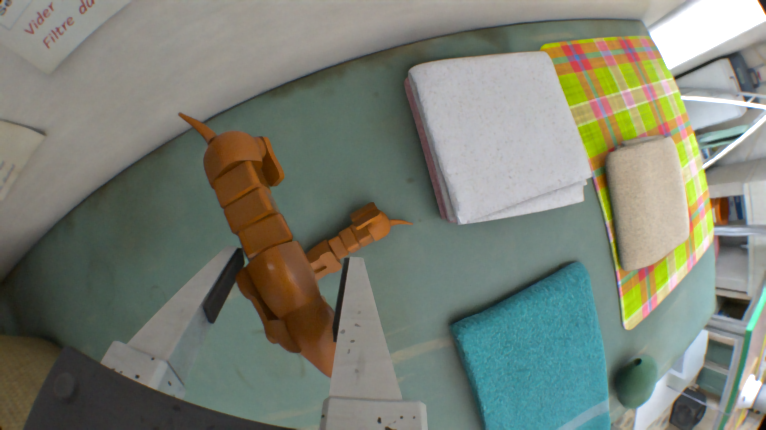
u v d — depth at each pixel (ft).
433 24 0.816
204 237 0.837
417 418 0.181
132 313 0.813
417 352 0.860
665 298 0.919
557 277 0.838
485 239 0.878
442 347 0.864
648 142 0.814
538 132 0.778
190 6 0.399
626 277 0.897
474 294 0.873
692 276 0.935
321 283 0.852
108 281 0.809
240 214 0.321
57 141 0.457
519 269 0.882
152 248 0.825
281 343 0.291
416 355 0.860
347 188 0.862
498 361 0.799
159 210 0.830
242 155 0.335
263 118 0.855
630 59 0.930
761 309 1.043
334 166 0.862
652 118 0.926
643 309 0.900
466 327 0.803
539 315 0.812
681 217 0.794
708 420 2.866
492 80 0.773
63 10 0.192
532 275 0.884
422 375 0.859
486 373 0.788
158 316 0.236
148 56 0.456
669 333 0.920
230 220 0.319
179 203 0.835
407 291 0.863
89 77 0.381
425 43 0.886
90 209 0.811
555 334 0.814
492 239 0.879
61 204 0.722
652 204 0.795
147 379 0.169
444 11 0.753
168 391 0.184
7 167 0.333
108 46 0.351
